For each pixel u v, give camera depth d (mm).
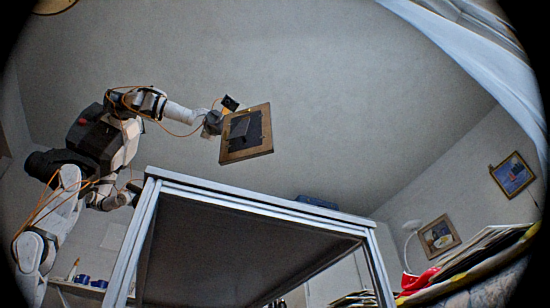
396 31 1906
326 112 2479
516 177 2035
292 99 2362
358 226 702
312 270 884
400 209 3382
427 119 2560
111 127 1135
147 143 2714
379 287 594
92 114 1159
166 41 1932
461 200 2582
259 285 1066
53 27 1750
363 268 2659
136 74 2124
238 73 2160
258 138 718
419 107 2448
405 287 906
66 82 2126
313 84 2254
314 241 768
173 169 3030
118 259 392
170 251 802
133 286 1894
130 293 1855
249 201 597
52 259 792
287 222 629
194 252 808
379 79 2224
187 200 540
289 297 2425
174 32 1885
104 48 1933
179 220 661
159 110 956
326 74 2185
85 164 1017
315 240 763
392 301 567
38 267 677
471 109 2462
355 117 2531
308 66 2128
